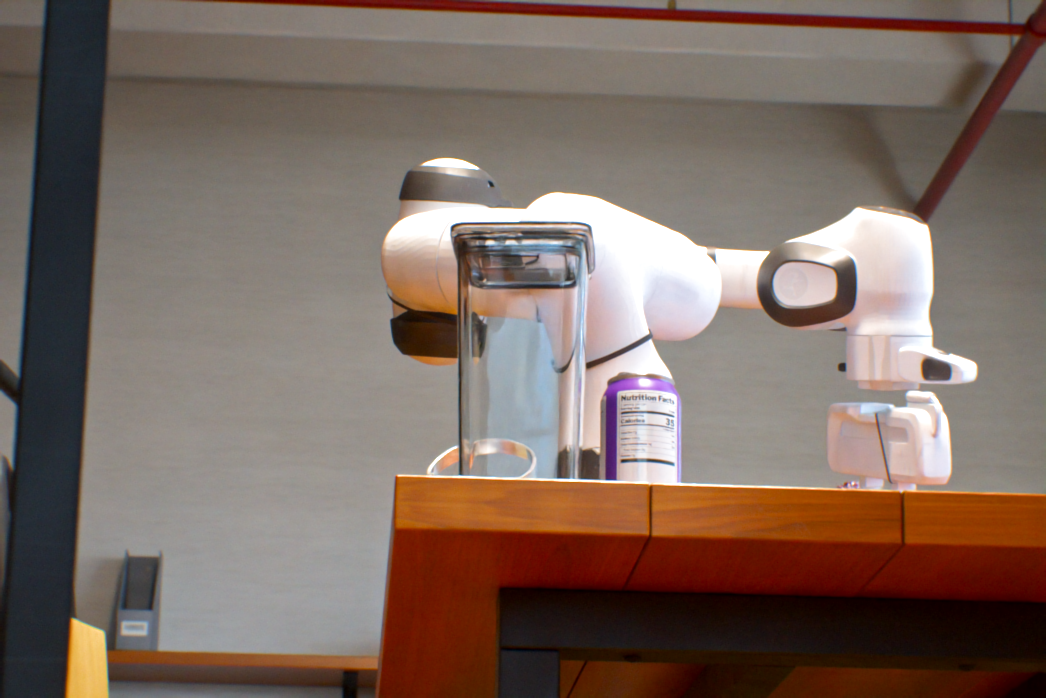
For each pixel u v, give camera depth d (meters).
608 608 2.186
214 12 6.926
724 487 2.022
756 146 8.019
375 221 7.864
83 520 7.551
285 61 7.089
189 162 7.873
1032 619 2.210
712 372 7.810
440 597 2.232
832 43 7.030
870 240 2.772
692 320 2.668
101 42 1.240
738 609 2.194
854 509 2.025
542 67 7.106
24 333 1.196
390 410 7.707
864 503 2.027
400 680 2.624
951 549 2.033
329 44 6.977
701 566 2.103
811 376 7.829
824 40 7.030
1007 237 7.997
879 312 2.770
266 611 7.516
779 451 7.758
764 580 2.150
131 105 7.910
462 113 7.980
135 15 6.908
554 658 2.172
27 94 7.896
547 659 2.171
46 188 1.215
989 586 2.161
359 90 7.969
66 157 1.221
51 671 1.156
